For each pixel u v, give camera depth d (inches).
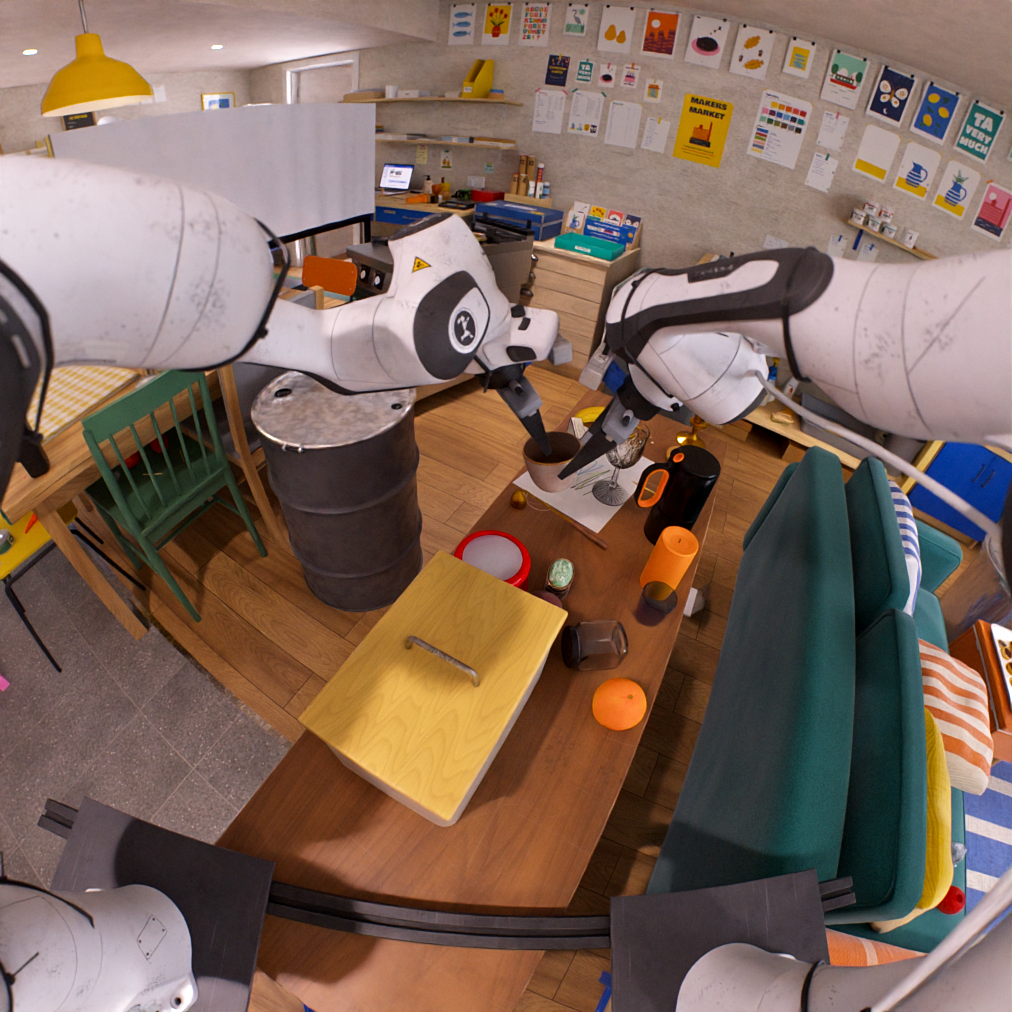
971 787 30.42
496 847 19.60
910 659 28.19
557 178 107.71
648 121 88.63
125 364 7.62
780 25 61.01
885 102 61.09
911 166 66.67
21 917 6.31
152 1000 9.53
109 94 27.32
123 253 5.86
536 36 83.28
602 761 23.42
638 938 15.41
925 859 17.64
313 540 52.13
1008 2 24.51
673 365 16.08
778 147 79.34
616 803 47.69
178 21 49.88
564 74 88.22
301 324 14.97
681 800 41.58
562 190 109.38
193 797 40.33
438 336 14.97
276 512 73.10
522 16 80.56
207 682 50.78
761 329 10.79
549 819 20.90
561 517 36.55
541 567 32.81
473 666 20.11
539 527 35.53
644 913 16.27
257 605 60.30
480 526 34.90
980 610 60.10
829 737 26.33
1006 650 48.41
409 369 15.70
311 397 48.99
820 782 24.00
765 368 16.42
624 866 42.31
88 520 65.02
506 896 17.86
